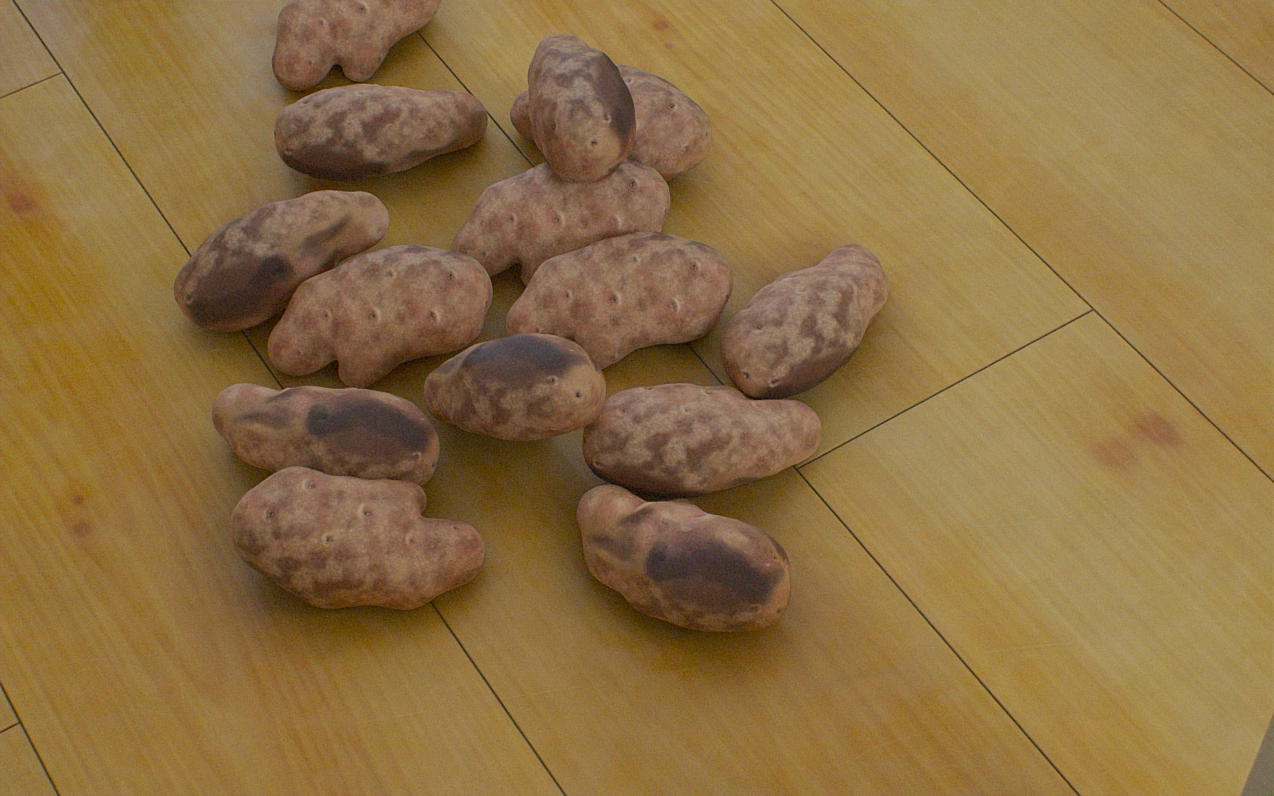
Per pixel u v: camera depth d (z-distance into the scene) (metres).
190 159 1.214
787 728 0.974
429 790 0.959
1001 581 1.021
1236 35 1.255
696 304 1.087
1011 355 1.108
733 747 0.968
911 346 1.113
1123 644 0.997
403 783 0.961
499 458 1.075
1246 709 0.974
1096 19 1.267
